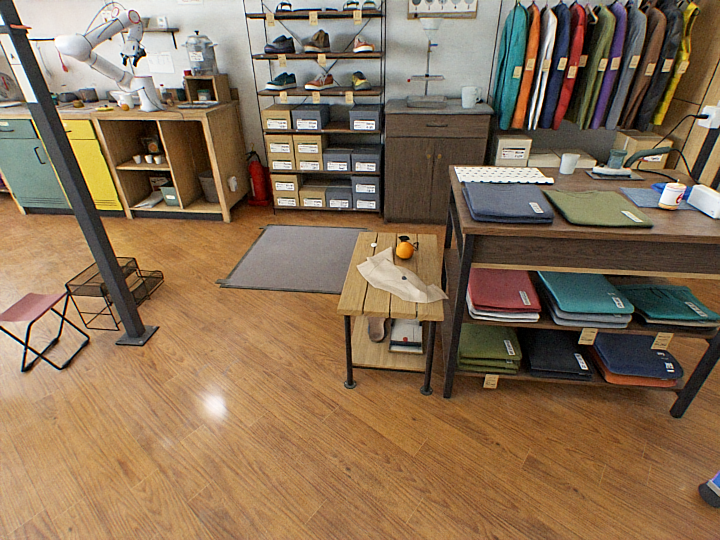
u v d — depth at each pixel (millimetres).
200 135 3368
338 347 1896
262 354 1862
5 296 2313
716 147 2306
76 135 2908
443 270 1979
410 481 1327
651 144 2565
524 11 2352
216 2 2857
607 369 1515
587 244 1206
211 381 1722
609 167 1553
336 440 1464
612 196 1352
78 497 1298
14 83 3075
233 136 3166
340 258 2631
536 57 2526
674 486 1299
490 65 2855
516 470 1354
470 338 1593
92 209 1627
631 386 1507
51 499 1294
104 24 2435
